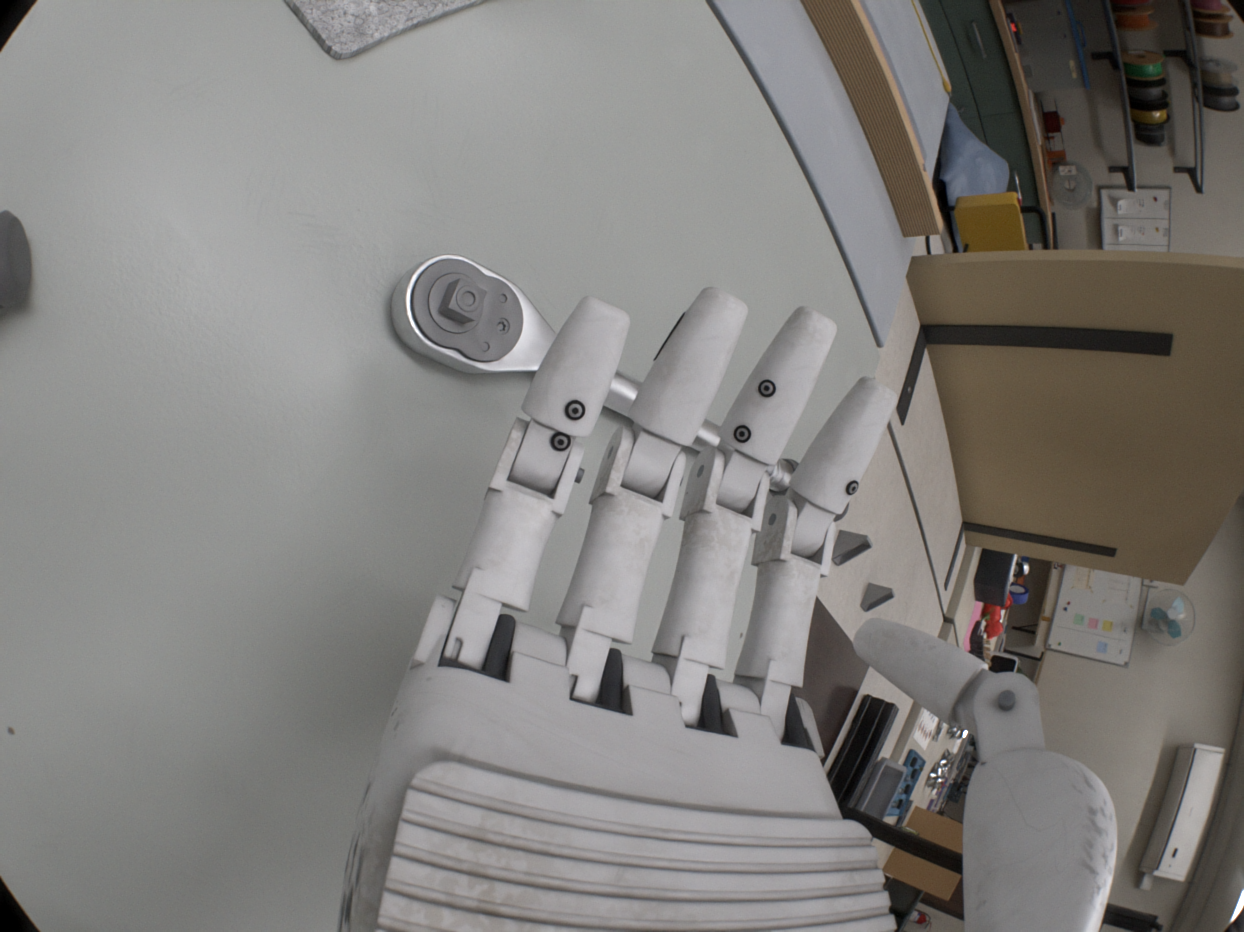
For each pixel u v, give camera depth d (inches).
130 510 4.05
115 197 3.40
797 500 4.39
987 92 48.21
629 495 3.77
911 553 24.52
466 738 2.26
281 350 5.11
